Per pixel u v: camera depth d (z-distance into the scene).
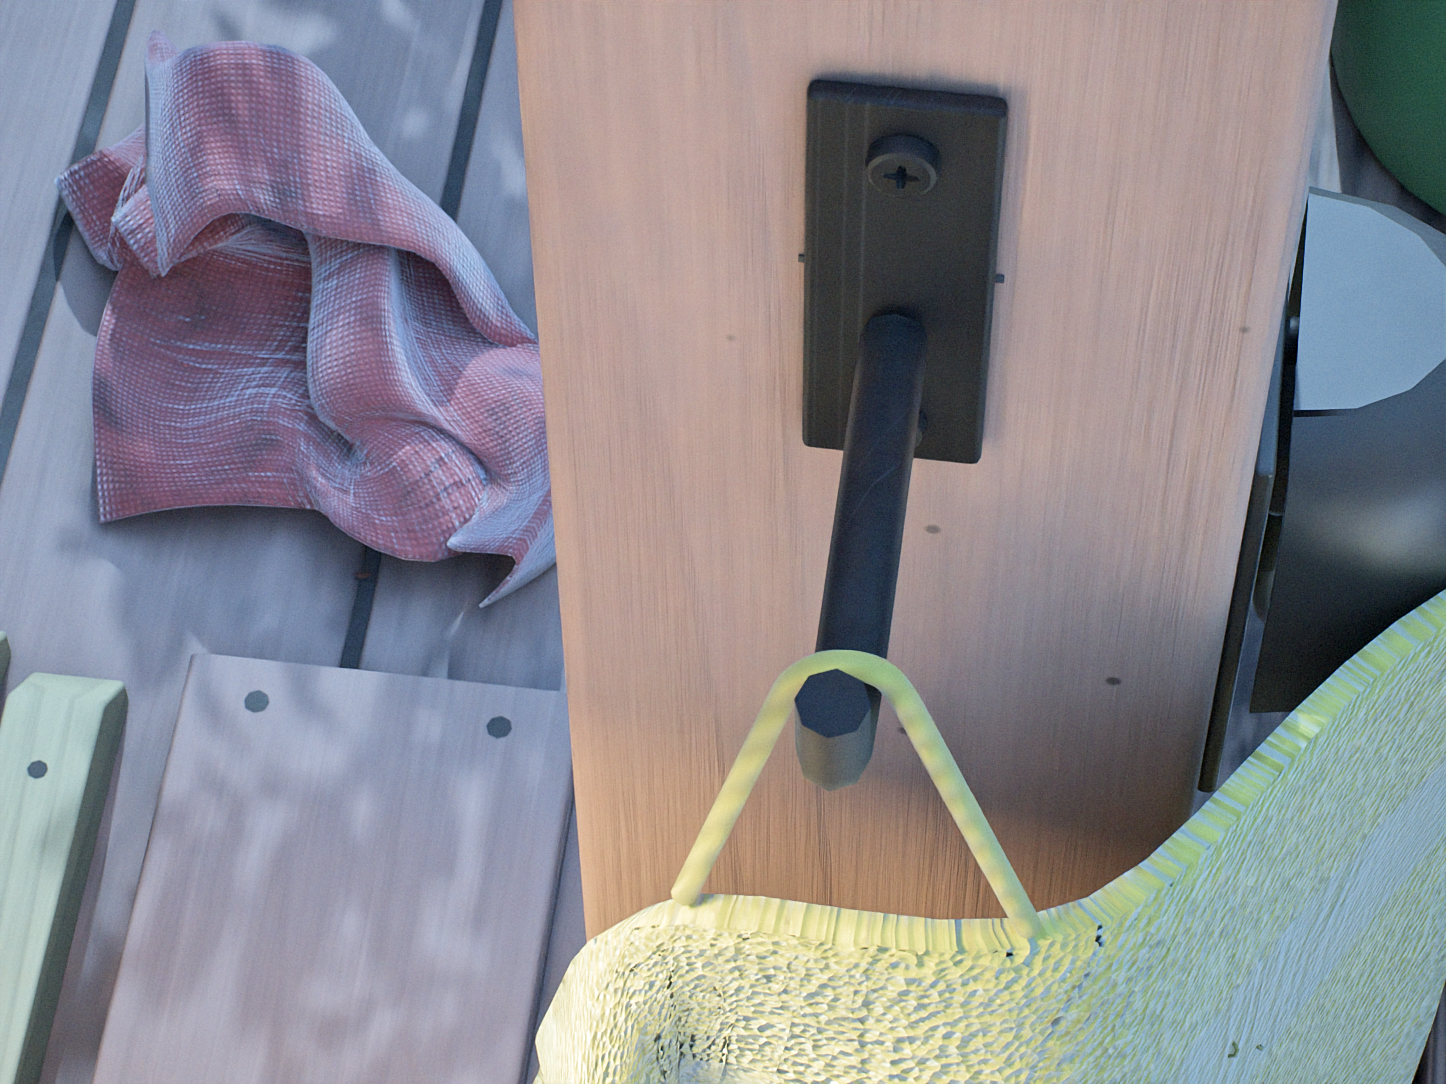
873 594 0.449
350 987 1.329
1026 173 0.453
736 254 0.473
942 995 0.491
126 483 1.450
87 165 1.511
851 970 0.488
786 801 0.579
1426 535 0.541
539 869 1.352
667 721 0.565
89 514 1.462
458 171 1.549
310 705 1.388
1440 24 1.711
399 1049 1.316
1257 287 0.465
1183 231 0.458
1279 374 0.533
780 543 0.523
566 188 0.467
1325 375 0.532
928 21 0.434
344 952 1.336
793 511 0.516
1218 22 0.428
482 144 1.554
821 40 0.439
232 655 1.429
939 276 0.465
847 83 0.442
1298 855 0.551
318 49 1.581
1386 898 0.620
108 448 1.453
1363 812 0.572
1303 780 0.532
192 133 1.452
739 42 0.441
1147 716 0.546
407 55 1.578
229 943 1.338
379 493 1.432
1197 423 0.489
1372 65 1.779
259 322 1.504
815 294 0.471
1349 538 0.537
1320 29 0.428
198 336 1.497
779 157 0.457
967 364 0.478
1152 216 0.457
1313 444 0.530
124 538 1.456
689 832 0.590
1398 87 1.763
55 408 1.488
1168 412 0.487
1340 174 1.811
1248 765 0.519
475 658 1.427
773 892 0.602
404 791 1.369
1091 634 0.531
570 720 0.572
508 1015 1.322
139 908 1.346
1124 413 0.489
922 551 0.520
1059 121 0.445
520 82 0.455
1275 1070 0.609
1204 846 0.505
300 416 1.464
